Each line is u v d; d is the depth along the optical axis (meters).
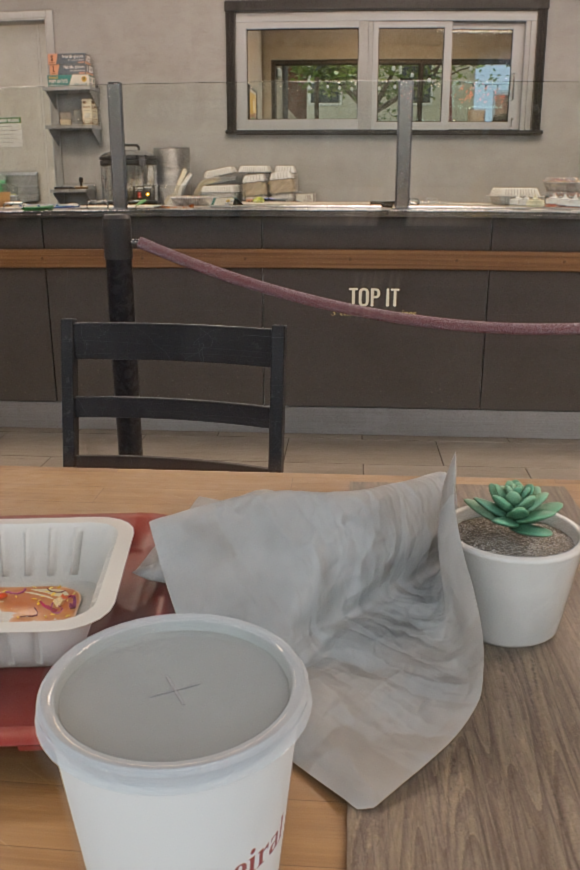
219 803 0.245
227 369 3.387
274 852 0.280
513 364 3.291
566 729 0.448
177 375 3.411
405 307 3.253
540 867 0.356
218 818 0.248
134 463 1.373
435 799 0.398
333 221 3.171
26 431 3.491
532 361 3.281
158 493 0.799
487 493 0.790
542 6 4.982
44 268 3.313
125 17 5.204
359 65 5.207
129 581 0.619
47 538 0.614
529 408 3.342
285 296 1.931
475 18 5.070
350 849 0.367
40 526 0.614
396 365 3.328
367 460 3.129
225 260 3.233
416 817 0.386
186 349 1.329
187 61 5.261
